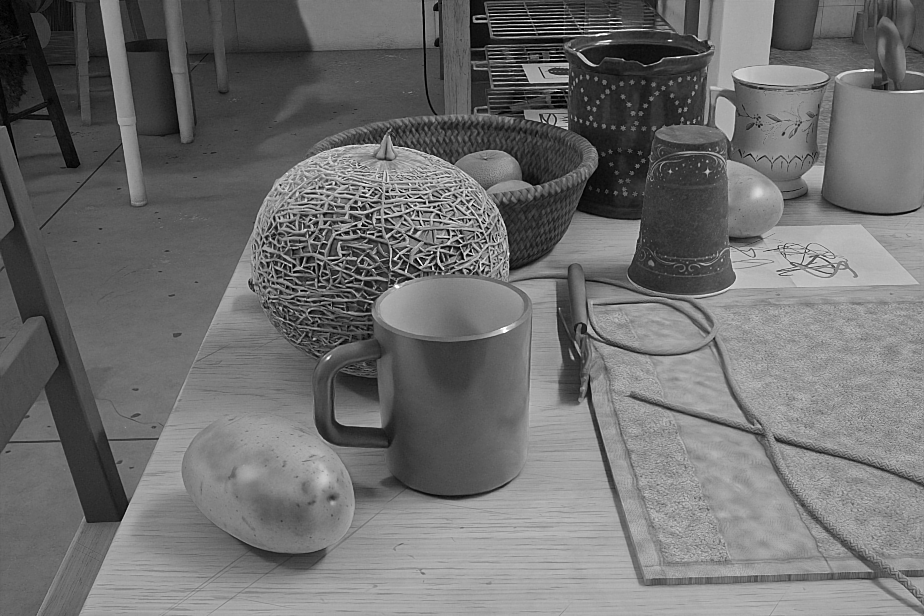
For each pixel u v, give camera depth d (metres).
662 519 0.541
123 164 3.685
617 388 0.659
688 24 2.228
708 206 0.772
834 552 0.515
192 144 3.888
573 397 0.663
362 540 0.538
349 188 0.626
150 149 3.842
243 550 0.533
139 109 3.969
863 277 0.817
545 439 0.620
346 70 4.928
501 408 0.552
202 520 0.556
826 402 0.642
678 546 0.522
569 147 0.917
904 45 0.904
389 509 0.561
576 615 0.485
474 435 0.551
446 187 0.644
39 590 1.669
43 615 0.930
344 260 0.609
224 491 0.511
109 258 2.909
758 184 0.865
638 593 0.497
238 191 3.397
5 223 0.905
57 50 5.152
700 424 0.623
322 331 0.626
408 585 0.506
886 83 0.929
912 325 0.733
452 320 0.608
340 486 0.509
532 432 0.627
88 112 4.136
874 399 0.644
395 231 0.612
